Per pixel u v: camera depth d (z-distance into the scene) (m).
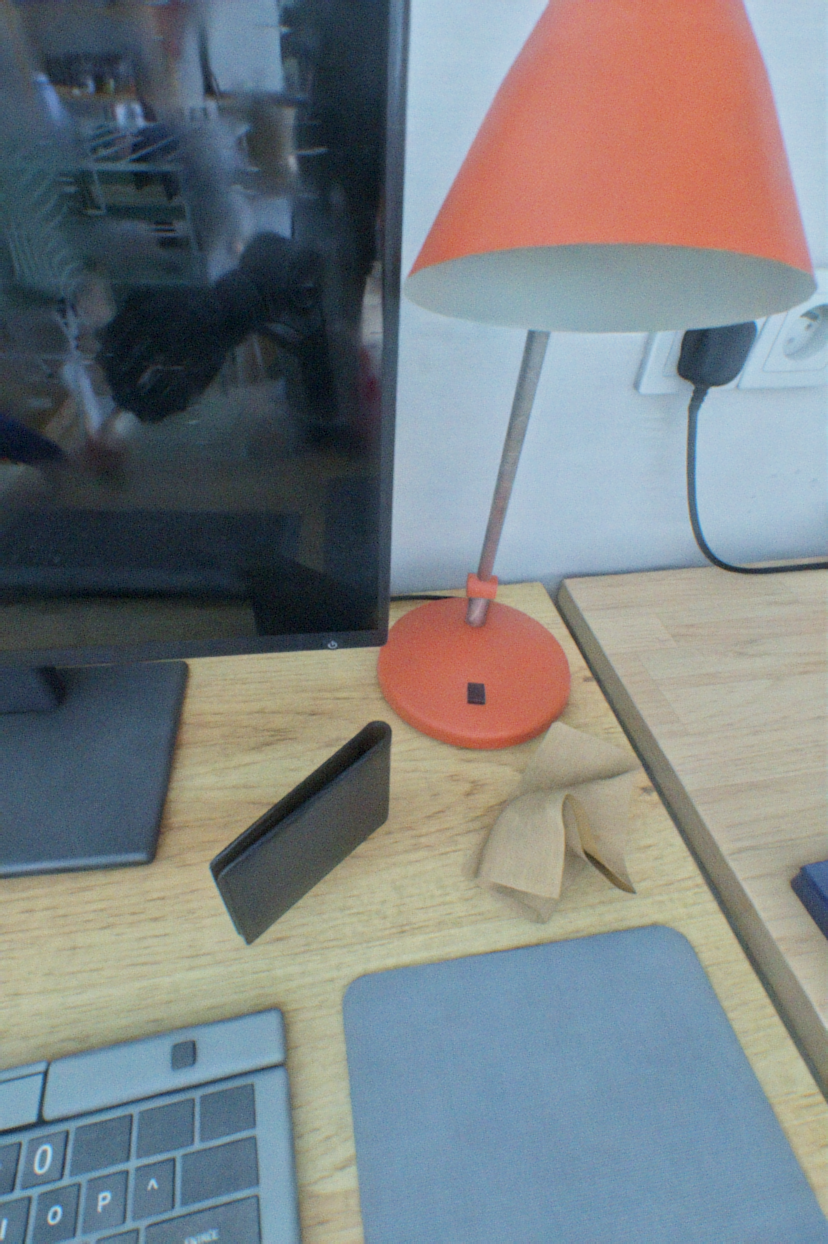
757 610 0.525
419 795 0.386
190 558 0.287
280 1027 0.278
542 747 0.384
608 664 0.481
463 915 0.332
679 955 0.316
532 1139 0.261
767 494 0.538
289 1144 0.251
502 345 0.407
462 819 0.374
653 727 0.430
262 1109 0.258
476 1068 0.278
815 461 0.520
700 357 0.401
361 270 0.209
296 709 0.434
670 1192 0.249
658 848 0.363
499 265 0.218
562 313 0.233
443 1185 0.249
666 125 0.131
